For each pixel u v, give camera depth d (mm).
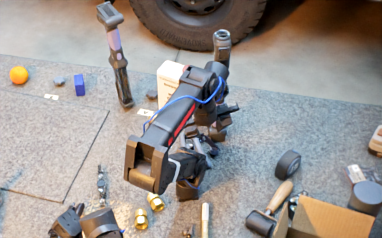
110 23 1363
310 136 1504
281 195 1345
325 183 1392
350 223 1122
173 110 1107
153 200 1373
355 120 1529
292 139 1503
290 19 3197
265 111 1585
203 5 2842
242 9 2745
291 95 1620
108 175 1476
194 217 1358
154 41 3173
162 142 1057
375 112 1542
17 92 1744
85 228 908
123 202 1409
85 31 3303
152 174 1065
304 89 2786
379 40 2995
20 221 1398
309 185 1392
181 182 1365
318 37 3060
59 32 3320
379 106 1559
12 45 3274
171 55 3071
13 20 3454
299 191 1382
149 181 1078
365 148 1458
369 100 2691
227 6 2796
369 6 3213
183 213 1369
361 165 1420
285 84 2824
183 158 1248
